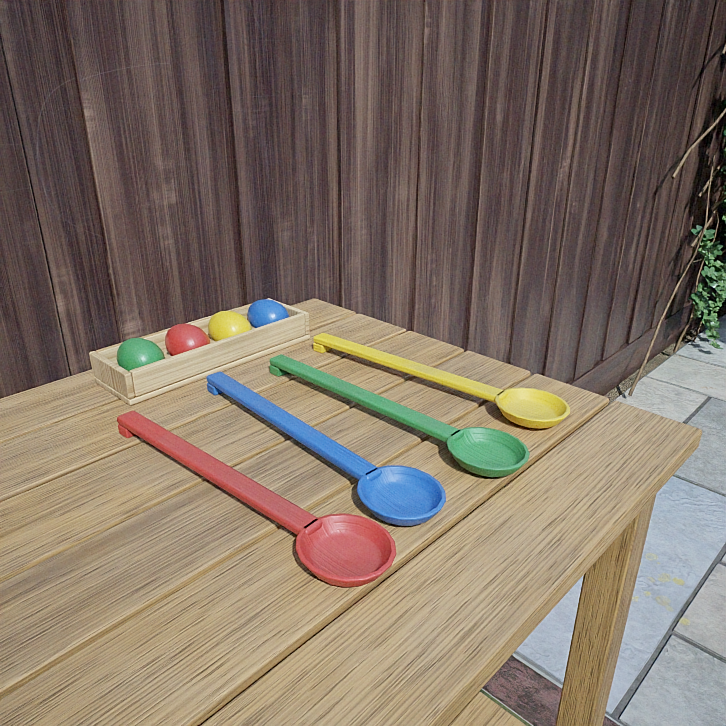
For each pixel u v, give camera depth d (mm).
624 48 1606
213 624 374
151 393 624
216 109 846
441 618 378
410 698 330
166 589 400
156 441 523
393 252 1189
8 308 721
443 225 1263
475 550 431
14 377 748
